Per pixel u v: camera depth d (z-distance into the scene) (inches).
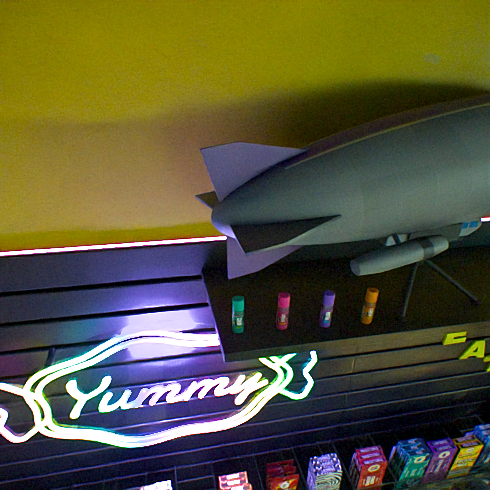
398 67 25.82
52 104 22.94
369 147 19.06
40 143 23.90
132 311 31.56
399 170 18.75
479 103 20.83
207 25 22.43
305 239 20.03
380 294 27.25
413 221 20.27
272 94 25.12
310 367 34.83
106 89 23.10
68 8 20.77
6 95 22.25
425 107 21.44
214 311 25.17
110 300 29.86
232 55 23.49
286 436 43.80
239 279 28.78
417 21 24.57
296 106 25.82
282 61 24.22
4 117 22.80
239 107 25.13
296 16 23.09
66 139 24.08
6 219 25.89
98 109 23.57
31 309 28.90
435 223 21.19
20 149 23.86
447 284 28.57
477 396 47.40
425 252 20.75
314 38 23.90
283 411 41.32
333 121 26.84
